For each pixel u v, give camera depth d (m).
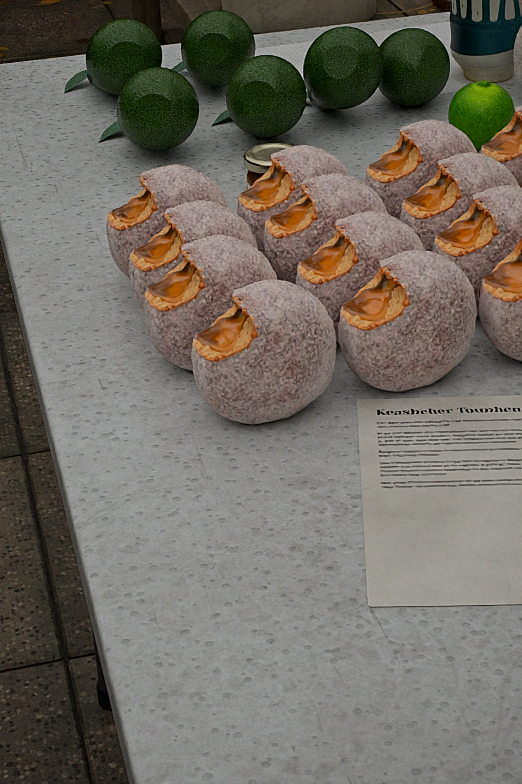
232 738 0.697
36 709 1.820
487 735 0.692
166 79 1.283
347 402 0.955
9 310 2.757
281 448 0.912
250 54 1.437
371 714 0.707
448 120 1.274
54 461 0.967
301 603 0.781
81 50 4.089
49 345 1.040
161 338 0.967
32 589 2.025
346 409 0.948
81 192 1.275
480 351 1.005
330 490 0.870
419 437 0.914
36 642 1.928
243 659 0.745
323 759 0.683
